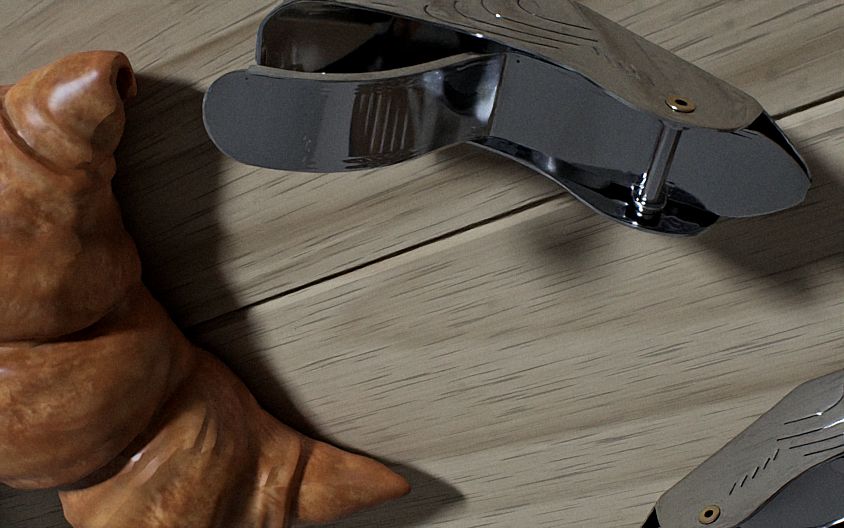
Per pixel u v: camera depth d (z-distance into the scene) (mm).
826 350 206
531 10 172
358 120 152
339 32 174
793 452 197
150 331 224
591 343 221
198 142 219
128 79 200
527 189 204
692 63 180
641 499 244
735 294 204
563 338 222
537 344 225
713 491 203
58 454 213
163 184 228
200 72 209
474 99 165
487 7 170
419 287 225
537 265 213
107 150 201
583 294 214
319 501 241
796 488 196
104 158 203
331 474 242
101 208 211
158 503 224
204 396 233
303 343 245
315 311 238
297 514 243
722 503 199
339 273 232
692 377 219
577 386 229
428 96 156
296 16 169
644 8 176
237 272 237
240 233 230
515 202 206
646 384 223
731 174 158
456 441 249
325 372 248
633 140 161
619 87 154
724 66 178
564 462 244
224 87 147
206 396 234
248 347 250
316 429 261
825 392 205
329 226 222
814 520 199
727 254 199
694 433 228
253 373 255
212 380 239
